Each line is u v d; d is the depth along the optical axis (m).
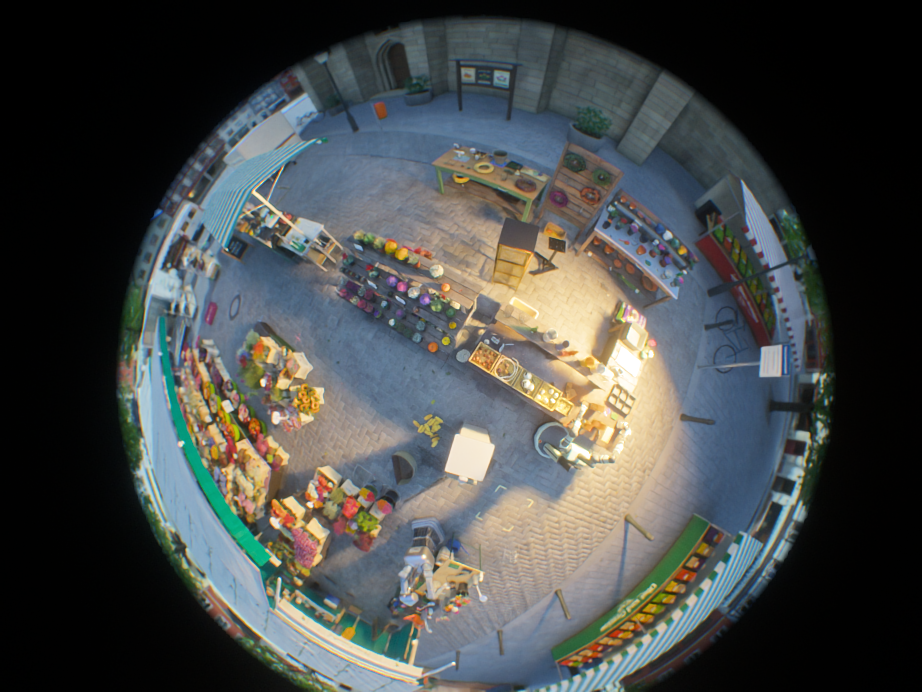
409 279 3.269
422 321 2.795
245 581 0.767
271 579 2.121
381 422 3.214
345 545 3.154
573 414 2.459
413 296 2.390
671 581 2.232
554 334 2.145
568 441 2.042
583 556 3.148
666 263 2.281
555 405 2.376
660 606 1.967
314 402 2.745
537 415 3.217
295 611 1.062
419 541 2.630
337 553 3.144
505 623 3.092
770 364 1.225
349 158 3.362
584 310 3.253
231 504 2.062
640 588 2.867
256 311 3.263
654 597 2.236
